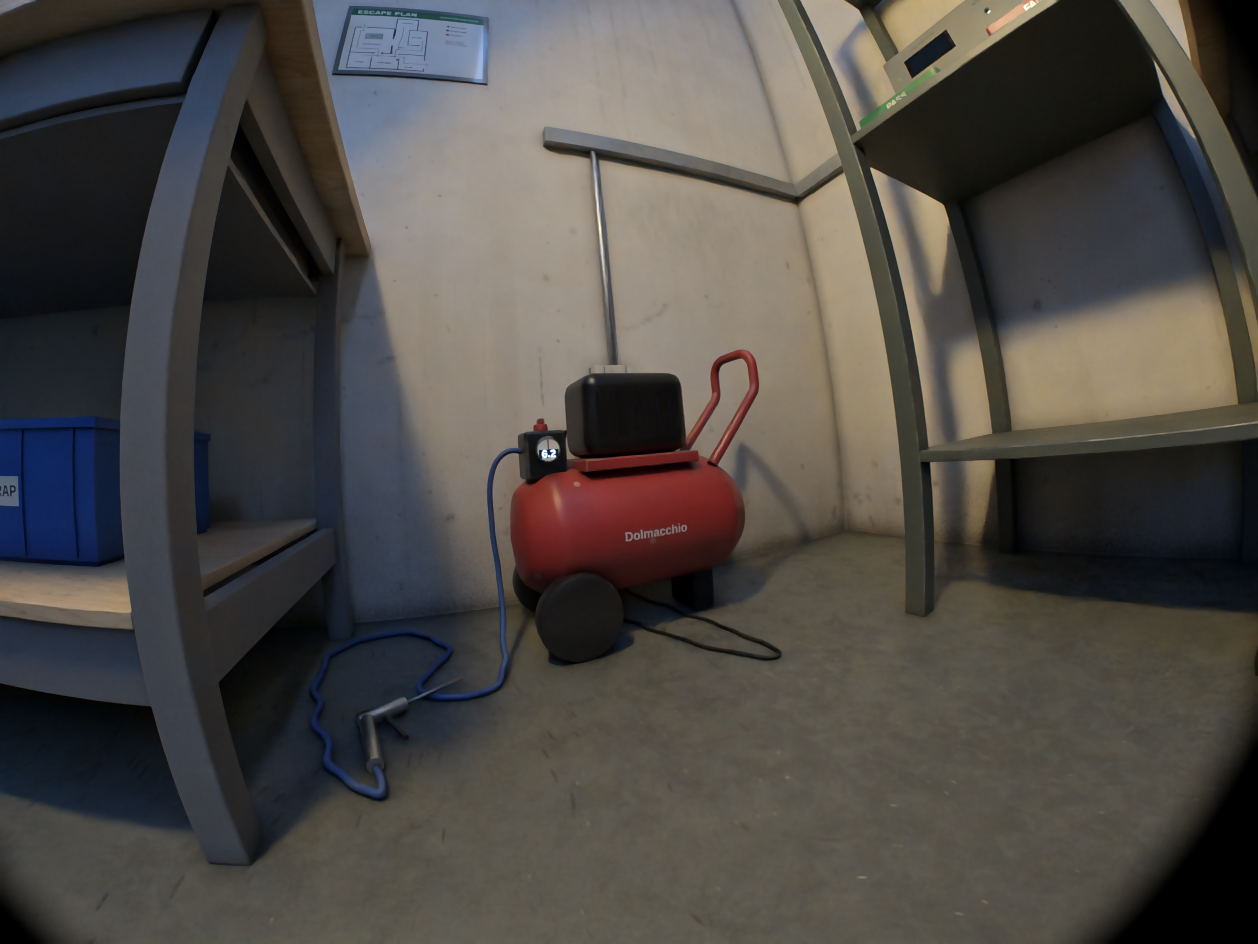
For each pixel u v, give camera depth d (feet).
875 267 2.227
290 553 1.697
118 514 1.172
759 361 4.080
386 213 3.095
